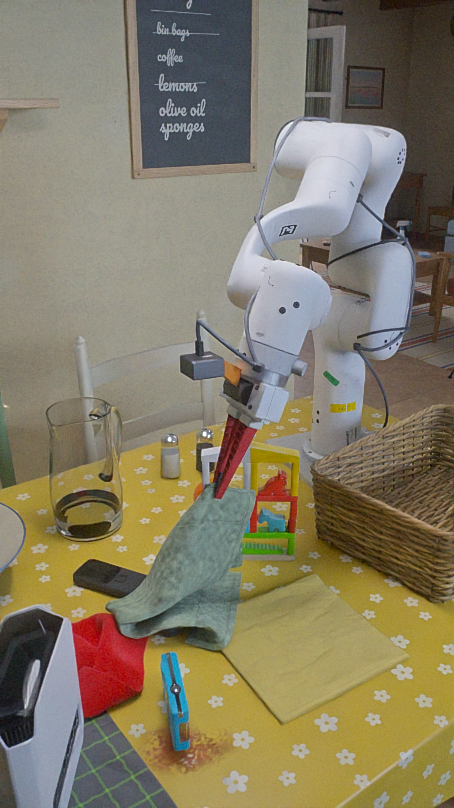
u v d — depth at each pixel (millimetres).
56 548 1092
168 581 883
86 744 750
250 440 870
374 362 4104
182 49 1956
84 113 1862
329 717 786
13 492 1250
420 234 7944
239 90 2112
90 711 781
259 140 2231
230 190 2228
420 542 941
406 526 953
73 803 683
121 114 1926
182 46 1953
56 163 1862
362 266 1151
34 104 1614
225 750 745
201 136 2086
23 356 1989
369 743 752
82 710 780
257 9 2052
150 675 846
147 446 1422
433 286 4927
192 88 2015
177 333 2288
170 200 2110
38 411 2076
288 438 1426
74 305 2033
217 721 781
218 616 914
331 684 827
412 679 839
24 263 1901
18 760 567
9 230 1846
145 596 909
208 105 2065
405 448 1254
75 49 1790
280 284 829
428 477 1292
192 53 1978
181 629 922
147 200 2063
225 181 2205
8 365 1971
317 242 5305
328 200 947
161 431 2382
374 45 7108
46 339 2015
